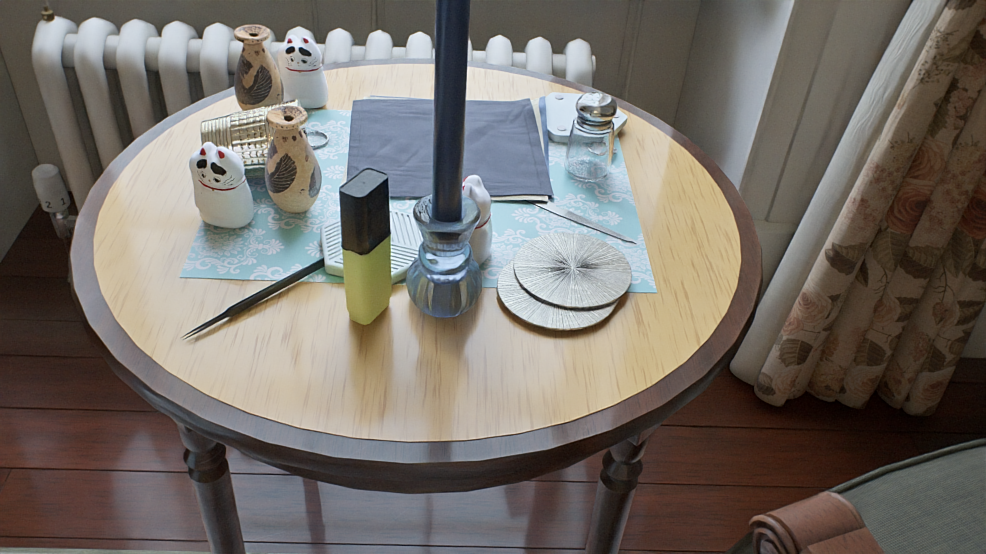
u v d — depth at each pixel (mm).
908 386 1418
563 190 849
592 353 677
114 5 1579
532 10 1590
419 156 877
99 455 1319
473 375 652
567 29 1615
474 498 1292
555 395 641
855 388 1426
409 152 882
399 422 613
